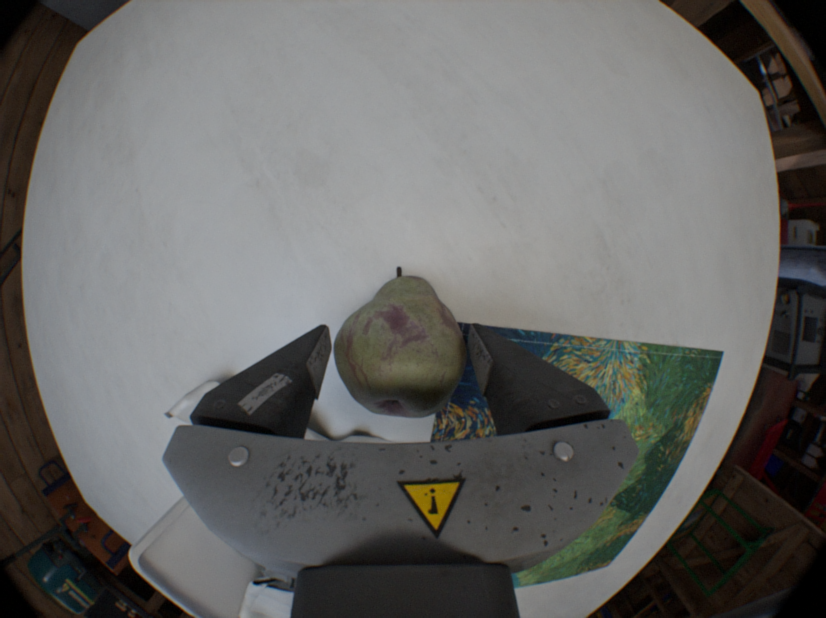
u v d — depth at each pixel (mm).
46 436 480
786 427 1015
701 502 920
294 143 172
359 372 126
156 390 211
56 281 199
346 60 159
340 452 60
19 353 392
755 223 157
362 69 161
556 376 94
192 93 162
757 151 136
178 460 50
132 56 146
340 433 206
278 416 78
